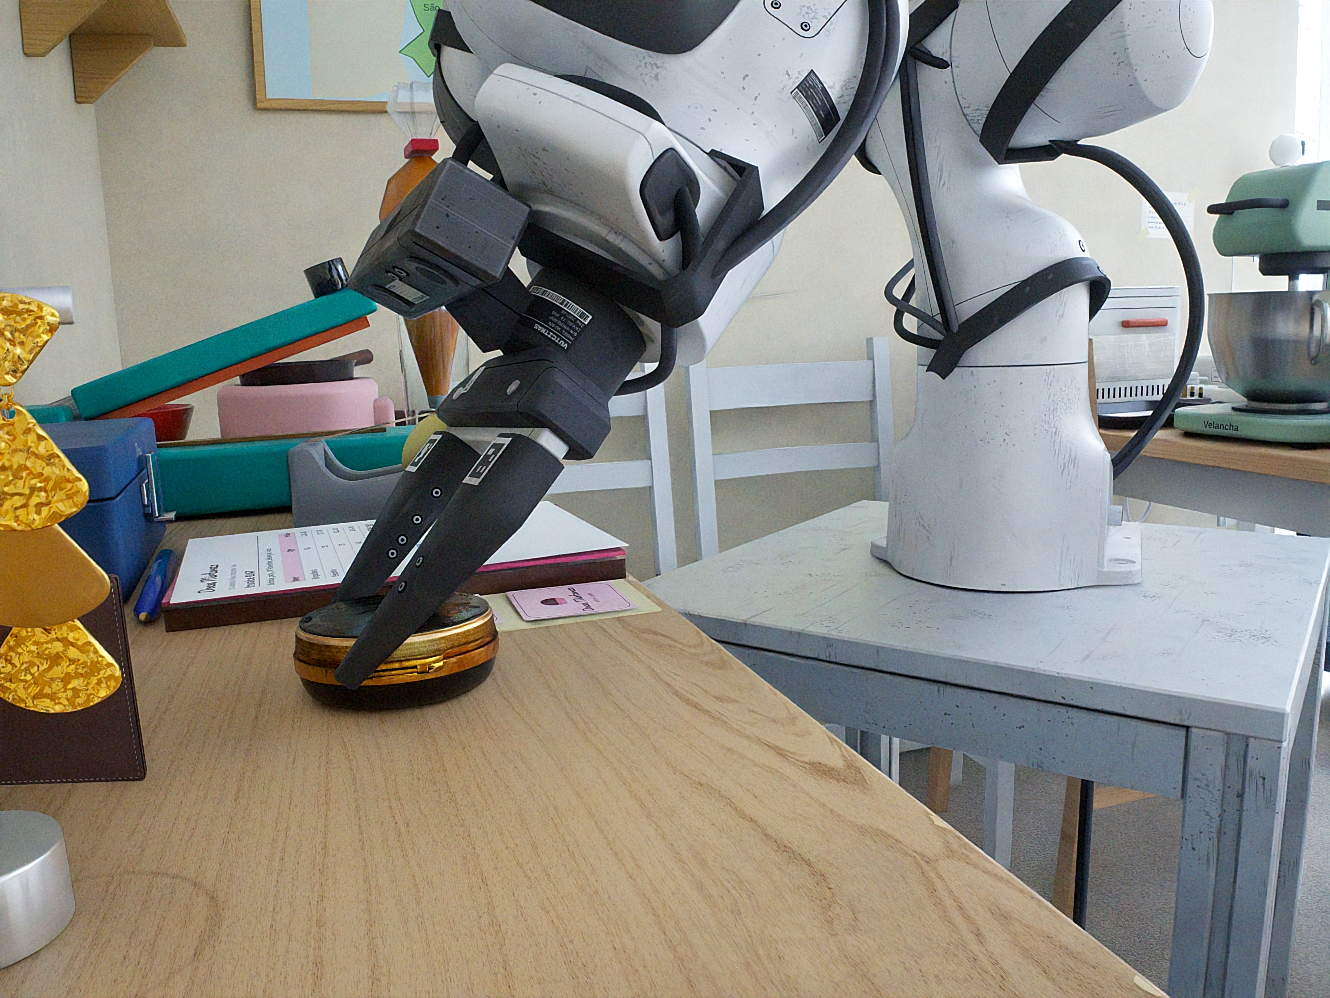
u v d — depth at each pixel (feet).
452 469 1.256
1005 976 0.609
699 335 1.173
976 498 2.080
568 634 1.341
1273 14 7.092
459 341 5.661
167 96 5.016
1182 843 1.510
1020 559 2.051
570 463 5.967
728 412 6.229
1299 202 3.815
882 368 6.234
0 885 0.639
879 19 1.182
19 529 0.652
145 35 4.555
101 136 4.951
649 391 5.797
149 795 0.899
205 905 0.719
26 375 3.496
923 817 0.813
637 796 0.872
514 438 1.004
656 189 1.001
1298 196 3.826
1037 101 1.899
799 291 6.255
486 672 1.134
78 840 0.818
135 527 1.699
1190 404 5.162
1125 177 2.016
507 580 1.563
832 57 1.179
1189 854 1.505
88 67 4.502
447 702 1.110
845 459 6.242
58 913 0.681
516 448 0.988
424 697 1.080
